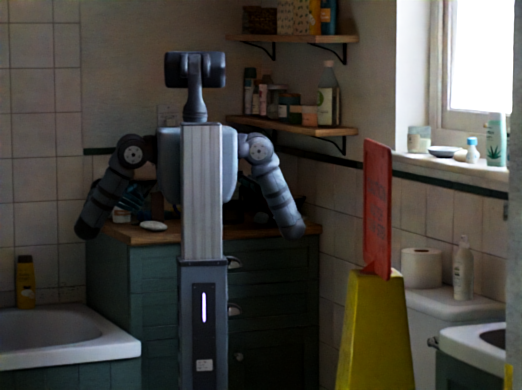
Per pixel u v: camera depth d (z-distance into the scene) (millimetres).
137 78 4967
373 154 2774
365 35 4361
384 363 2732
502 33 3920
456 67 4152
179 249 4533
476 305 3610
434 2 4177
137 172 4998
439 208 3972
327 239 4674
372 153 2784
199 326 4025
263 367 4704
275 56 5023
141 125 4992
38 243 4888
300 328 4733
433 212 4004
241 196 5013
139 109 4983
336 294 4630
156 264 4516
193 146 3976
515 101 2288
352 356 2725
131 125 4978
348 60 4479
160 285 4521
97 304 4842
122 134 4969
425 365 3685
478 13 4032
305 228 4277
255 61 5133
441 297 3713
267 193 4208
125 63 4944
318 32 4480
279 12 4625
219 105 5098
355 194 4466
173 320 4560
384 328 2731
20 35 4782
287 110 4697
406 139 4221
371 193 2801
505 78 3917
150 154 4105
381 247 2709
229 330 4633
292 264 4703
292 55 4884
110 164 4121
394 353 2734
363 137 4408
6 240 4843
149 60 4977
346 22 4479
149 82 4986
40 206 4876
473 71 4072
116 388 4327
